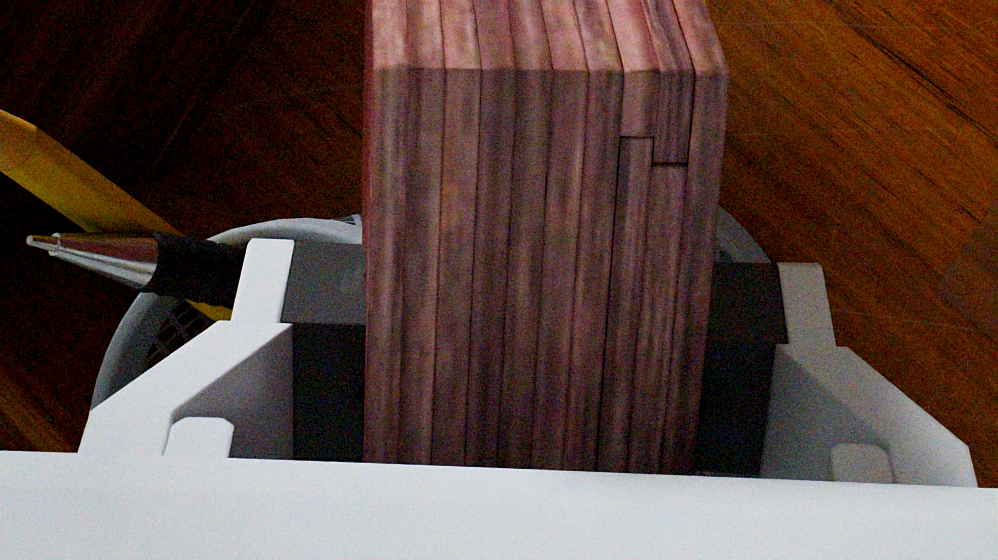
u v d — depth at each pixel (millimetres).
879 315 385
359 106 437
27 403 406
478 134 204
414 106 202
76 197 302
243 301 228
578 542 187
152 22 416
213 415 216
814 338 229
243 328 224
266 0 442
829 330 230
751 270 239
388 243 208
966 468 211
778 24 392
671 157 207
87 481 189
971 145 375
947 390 380
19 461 192
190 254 313
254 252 236
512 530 187
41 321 429
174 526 185
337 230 321
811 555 187
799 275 239
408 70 201
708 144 207
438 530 187
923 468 210
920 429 216
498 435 218
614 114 205
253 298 228
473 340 213
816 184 390
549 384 216
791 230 392
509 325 213
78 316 437
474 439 218
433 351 213
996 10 372
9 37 385
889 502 195
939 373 380
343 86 438
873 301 385
